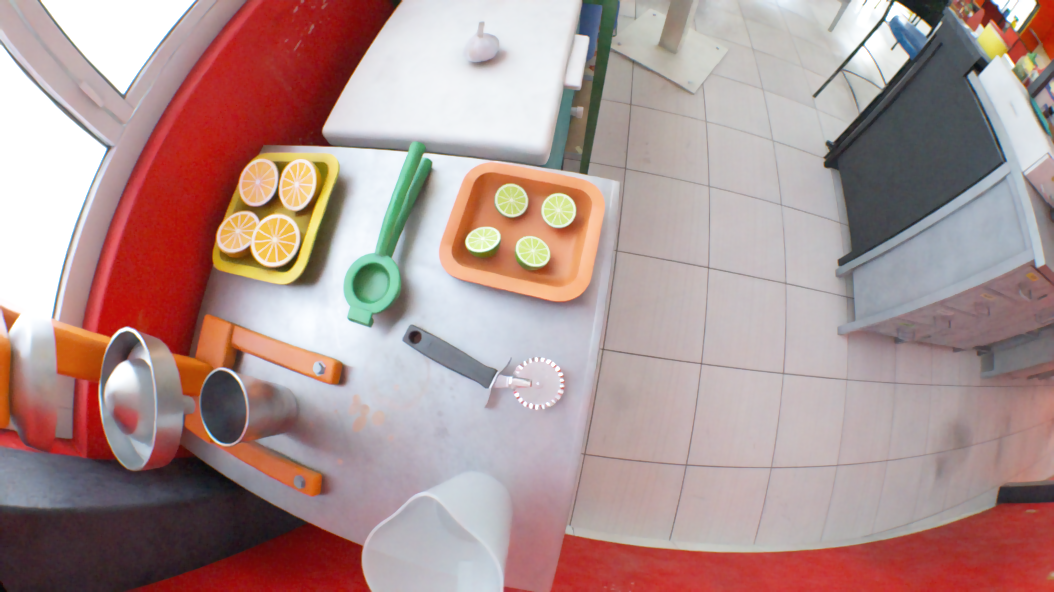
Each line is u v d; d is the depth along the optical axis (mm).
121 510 171
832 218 1347
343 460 372
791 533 977
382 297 397
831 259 1291
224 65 374
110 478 197
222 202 451
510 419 387
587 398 392
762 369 1175
